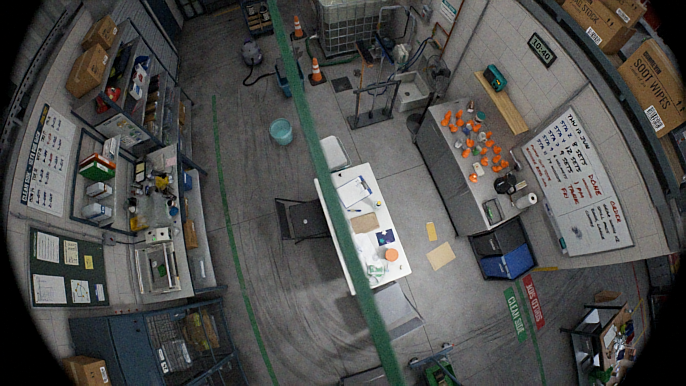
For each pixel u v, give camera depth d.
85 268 1.282
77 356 0.756
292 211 2.705
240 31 4.535
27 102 0.921
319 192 2.485
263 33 4.475
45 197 1.047
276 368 2.385
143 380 0.957
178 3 4.582
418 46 3.451
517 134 1.985
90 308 1.156
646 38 2.580
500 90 2.105
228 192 3.233
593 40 0.989
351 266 0.112
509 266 2.247
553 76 1.528
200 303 2.191
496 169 2.362
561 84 1.477
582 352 2.021
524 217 2.345
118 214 1.961
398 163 3.413
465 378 2.292
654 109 0.722
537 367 2.226
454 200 2.794
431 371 2.114
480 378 2.271
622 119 0.996
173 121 3.077
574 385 1.965
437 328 2.587
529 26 1.554
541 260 2.148
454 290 2.765
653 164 0.828
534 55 1.637
